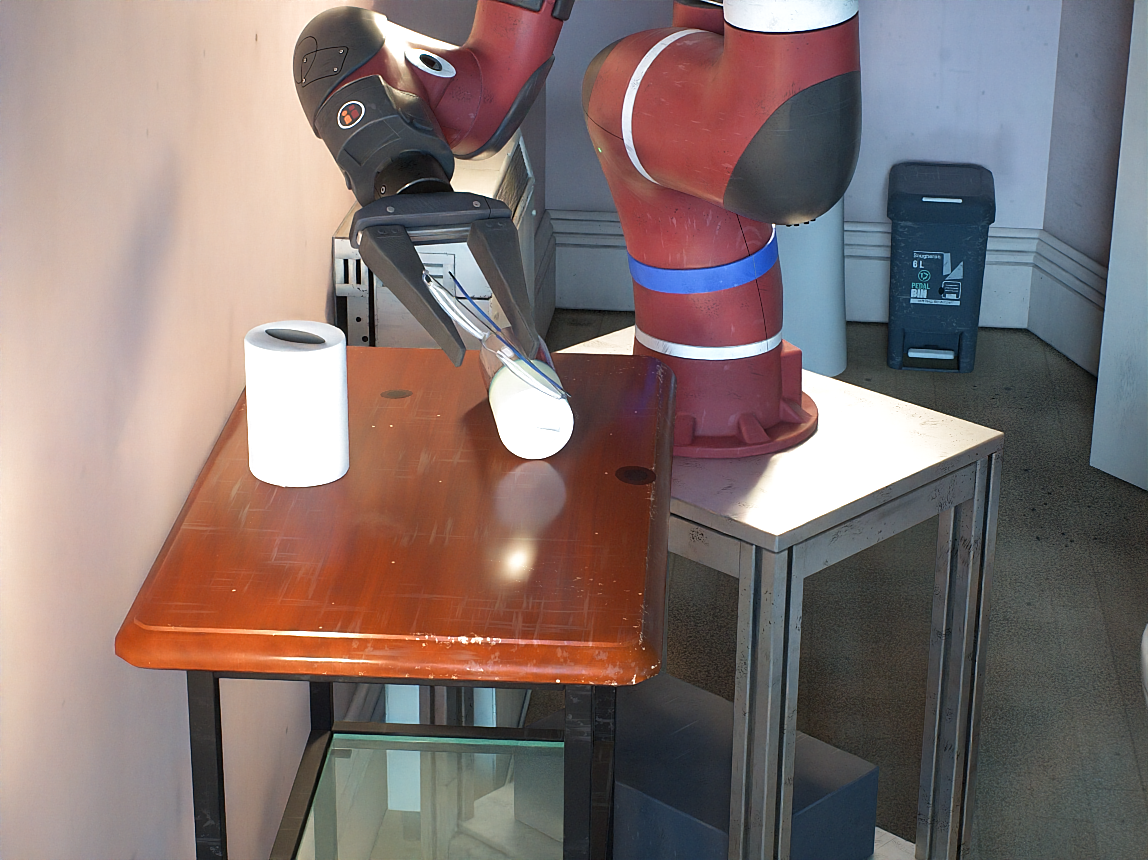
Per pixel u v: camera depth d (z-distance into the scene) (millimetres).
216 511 1765
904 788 2860
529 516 1763
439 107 1920
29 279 1483
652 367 2053
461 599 1634
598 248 4390
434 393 1991
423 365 2052
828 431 2266
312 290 2342
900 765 2910
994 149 4272
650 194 2149
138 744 1787
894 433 2263
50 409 1537
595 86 2093
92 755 1669
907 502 2181
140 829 1804
